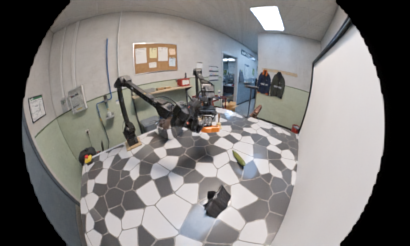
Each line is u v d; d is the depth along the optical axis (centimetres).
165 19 132.6
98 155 61.2
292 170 49.8
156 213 33.7
